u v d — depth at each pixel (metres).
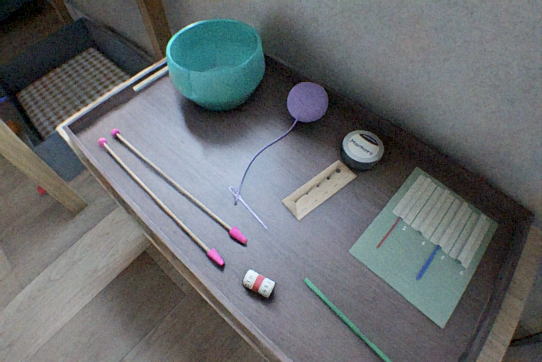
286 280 0.359
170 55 0.456
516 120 0.370
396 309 0.341
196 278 0.364
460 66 0.380
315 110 0.453
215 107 0.478
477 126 0.421
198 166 0.447
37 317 0.720
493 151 0.427
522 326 0.616
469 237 0.379
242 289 0.353
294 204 0.411
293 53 0.591
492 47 0.333
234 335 0.723
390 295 0.350
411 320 0.334
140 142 0.470
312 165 0.450
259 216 0.404
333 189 0.424
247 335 0.330
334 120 0.499
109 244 0.842
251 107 0.513
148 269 0.806
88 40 1.250
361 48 0.475
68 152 0.885
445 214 0.406
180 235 0.388
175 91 0.534
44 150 0.812
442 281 0.356
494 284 0.353
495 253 0.376
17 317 0.714
